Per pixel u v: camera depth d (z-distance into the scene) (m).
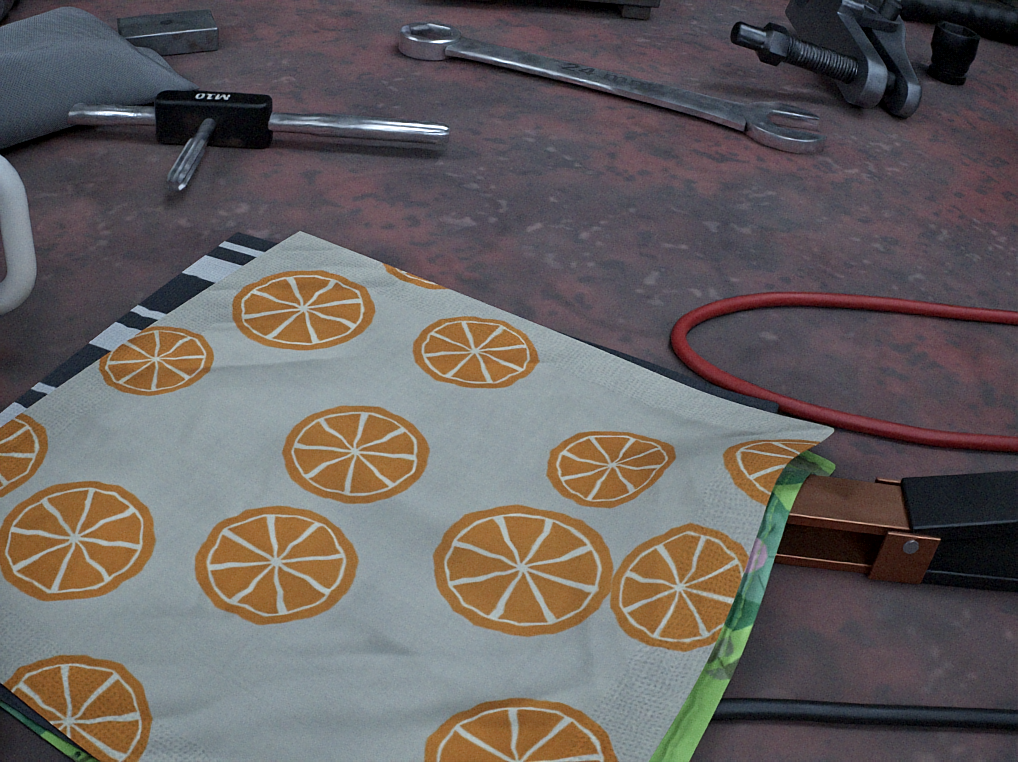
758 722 0.281
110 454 0.339
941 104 0.686
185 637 0.284
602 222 0.498
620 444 0.363
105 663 0.273
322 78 0.610
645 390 0.392
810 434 0.360
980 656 0.303
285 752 0.258
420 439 0.360
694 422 0.373
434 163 0.531
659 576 0.308
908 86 0.634
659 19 0.755
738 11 0.796
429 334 0.408
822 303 0.453
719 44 0.724
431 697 0.276
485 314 0.422
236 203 0.484
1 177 0.332
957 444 0.382
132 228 0.460
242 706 0.268
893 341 0.440
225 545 0.313
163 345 0.388
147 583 0.298
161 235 0.457
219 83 0.596
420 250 0.463
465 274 0.451
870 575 0.325
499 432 0.366
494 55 0.636
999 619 0.316
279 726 0.264
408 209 0.491
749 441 0.348
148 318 0.404
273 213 0.479
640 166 0.550
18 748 0.250
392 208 0.491
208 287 0.424
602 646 0.293
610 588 0.309
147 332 0.394
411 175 0.519
